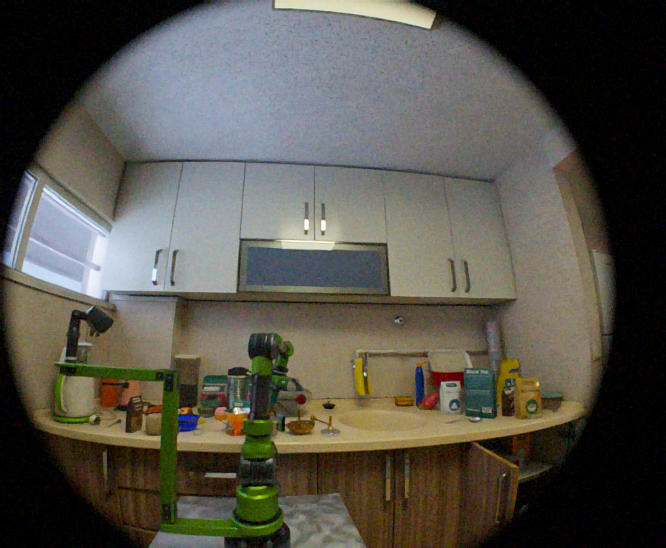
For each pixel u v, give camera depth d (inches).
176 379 24.72
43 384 37.90
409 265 61.33
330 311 68.39
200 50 36.96
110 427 38.09
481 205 66.78
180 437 36.86
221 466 36.78
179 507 30.00
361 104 48.42
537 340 55.44
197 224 59.47
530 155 56.00
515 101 43.43
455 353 66.98
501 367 61.28
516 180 61.33
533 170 55.64
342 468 38.37
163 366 57.94
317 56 39.12
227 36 35.12
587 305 43.67
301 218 61.73
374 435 39.83
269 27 34.19
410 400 61.22
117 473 35.40
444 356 66.31
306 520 28.99
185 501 31.62
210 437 37.80
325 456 38.59
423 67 39.87
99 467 35.26
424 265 61.64
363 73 41.94
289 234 60.65
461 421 45.25
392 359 67.00
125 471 35.28
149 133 53.40
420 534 36.75
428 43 35.42
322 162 65.49
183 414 43.55
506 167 63.31
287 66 40.90
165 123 51.34
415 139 56.78
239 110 49.71
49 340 40.16
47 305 39.86
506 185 64.93
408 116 50.64
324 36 35.74
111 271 55.64
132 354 57.87
